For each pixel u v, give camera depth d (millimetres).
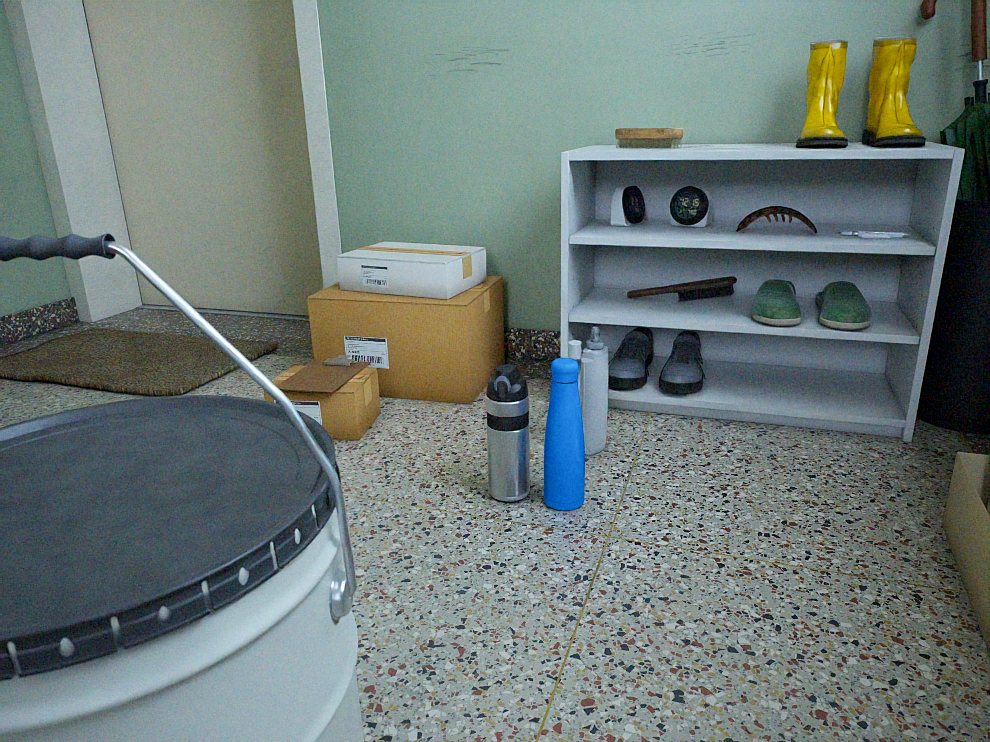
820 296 1602
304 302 2439
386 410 1663
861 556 1081
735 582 1029
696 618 959
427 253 1727
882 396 1549
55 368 1966
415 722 806
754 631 932
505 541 1142
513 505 1247
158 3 2248
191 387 1812
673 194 1700
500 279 1859
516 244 1897
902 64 1380
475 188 1883
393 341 1683
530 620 963
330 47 1883
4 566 419
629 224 1649
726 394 1582
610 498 1261
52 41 2242
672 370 1605
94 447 571
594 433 1406
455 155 1871
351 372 1575
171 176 2444
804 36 1540
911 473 1319
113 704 377
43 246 437
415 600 1009
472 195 1891
